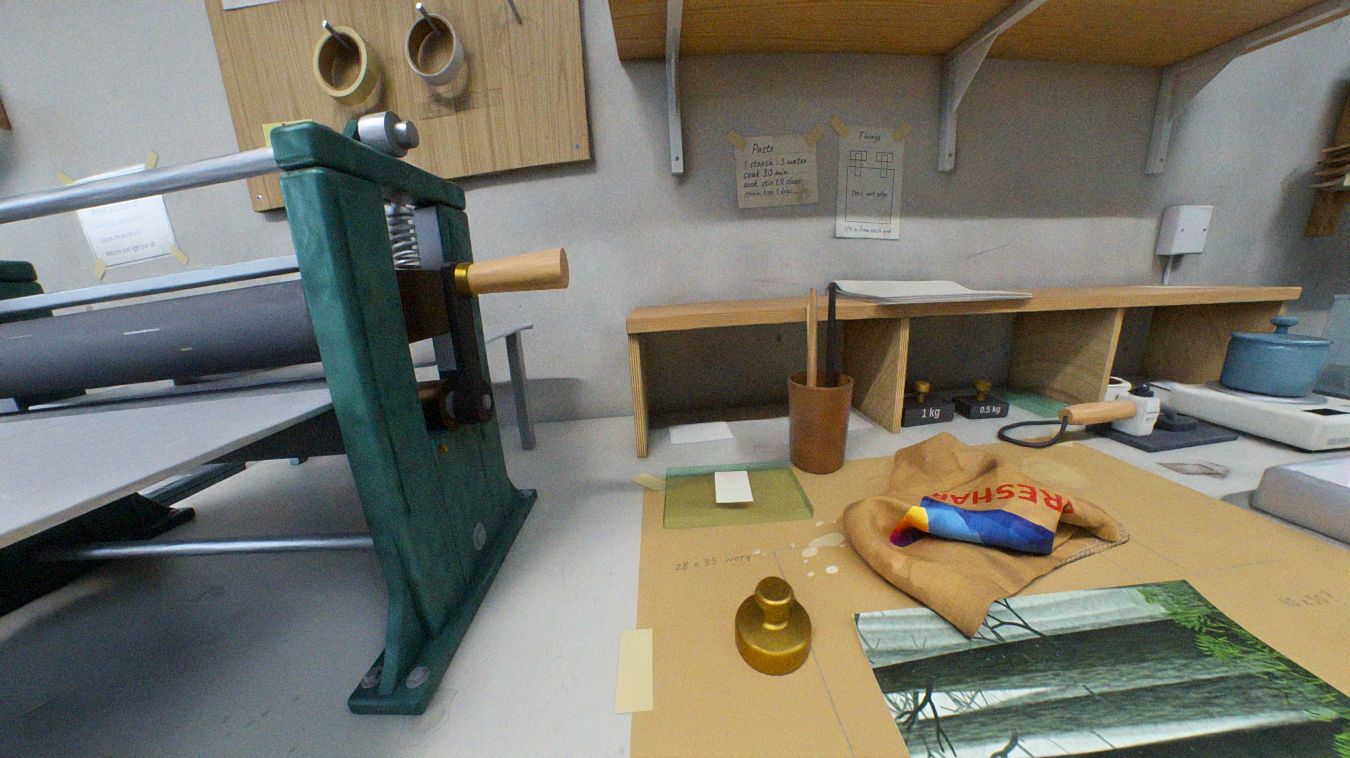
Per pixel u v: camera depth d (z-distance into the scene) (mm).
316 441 273
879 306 498
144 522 413
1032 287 693
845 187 639
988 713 192
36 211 240
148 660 249
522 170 617
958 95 575
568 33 552
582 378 714
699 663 245
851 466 477
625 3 448
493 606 301
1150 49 539
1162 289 566
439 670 236
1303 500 283
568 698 227
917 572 265
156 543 321
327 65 531
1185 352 653
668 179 631
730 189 638
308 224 183
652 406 732
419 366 325
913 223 659
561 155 599
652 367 713
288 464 607
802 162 628
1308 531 279
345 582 329
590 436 641
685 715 213
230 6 512
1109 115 613
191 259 625
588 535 388
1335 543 263
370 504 226
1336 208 641
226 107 565
